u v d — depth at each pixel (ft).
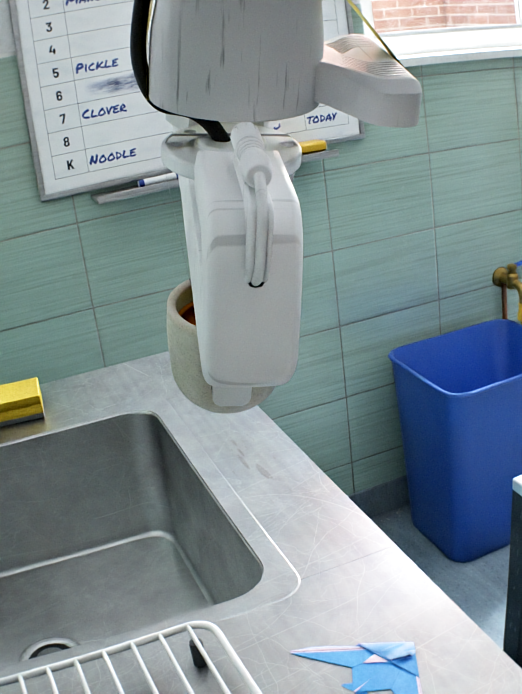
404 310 7.288
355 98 1.100
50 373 6.291
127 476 3.873
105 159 5.907
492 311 7.659
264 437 3.416
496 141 7.122
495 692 1.956
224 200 0.995
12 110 5.591
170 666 2.222
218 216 0.980
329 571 2.552
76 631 3.338
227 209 0.986
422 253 7.181
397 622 2.282
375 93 1.071
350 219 6.828
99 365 6.419
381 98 1.070
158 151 6.033
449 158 6.997
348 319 7.106
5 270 5.926
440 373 7.414
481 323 7.458
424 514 7.303
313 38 1.083
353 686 2.063
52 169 5.786
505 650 3.360
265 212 0.932
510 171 7.271
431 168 6.962
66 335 6.249
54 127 5.697
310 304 6.930
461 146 7.005
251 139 1.010
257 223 0.936
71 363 6.330
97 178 5.929
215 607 2.447
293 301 1.015
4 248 5.875
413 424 7.013
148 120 5.933
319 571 2.558
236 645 2.280
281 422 7.172
